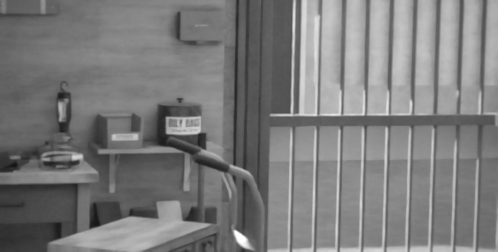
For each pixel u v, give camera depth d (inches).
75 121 239.91
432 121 258.98
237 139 248.21
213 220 238.00
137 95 242.04
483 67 261.00
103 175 242.06
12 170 217.27
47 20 236.97
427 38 259.15
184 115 235.59
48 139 239.10
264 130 251.30
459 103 260.59
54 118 238.98
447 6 259.45
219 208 247.70
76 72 239.08
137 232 199.36
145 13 240.90
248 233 225.74
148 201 244.46
